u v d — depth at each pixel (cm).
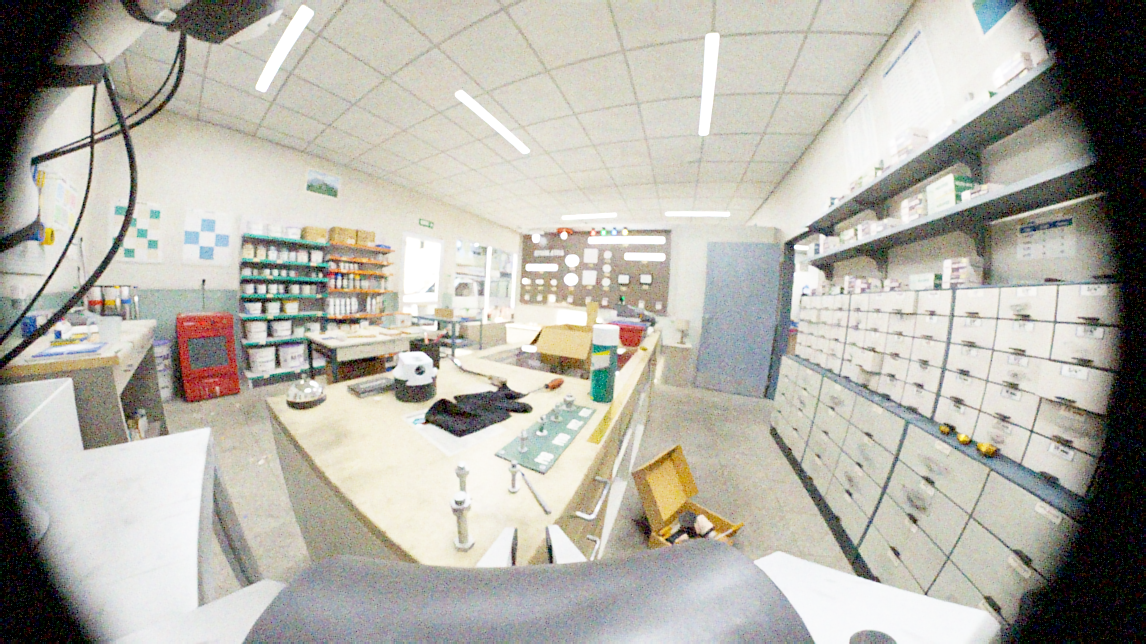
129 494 12.4
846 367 125.1
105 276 104.2
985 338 42.7
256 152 209.7
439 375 74.4
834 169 162.0
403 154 298.5
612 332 60.0
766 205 345.1
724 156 258.6
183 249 163.3
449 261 529.1
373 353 193.5
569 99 202.5
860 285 121.8
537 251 469.6
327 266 287.3
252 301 224.4
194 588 9.2
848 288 136.6
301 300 285.7
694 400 302.3
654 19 115.4
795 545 91.6
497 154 308.7
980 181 47.4
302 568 69.7
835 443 110.4
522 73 172.6
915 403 70.1
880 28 70.8
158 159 127.2
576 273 440.6
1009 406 32.0
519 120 237.2
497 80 180.3
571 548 10.1
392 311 421.4
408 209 424.6
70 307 7.7
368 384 56.9
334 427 38.9
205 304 188.6
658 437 214.6
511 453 38.9
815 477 120.7
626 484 142.2
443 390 63.3
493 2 110.6
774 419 201.5
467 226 563.4
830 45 95.5
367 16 107.7
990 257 48.1
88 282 8.8
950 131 46.3
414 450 37.0
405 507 25.5
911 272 92.5
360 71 153.2
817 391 140.2
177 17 7.5
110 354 42.7
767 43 111.3
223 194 189.6
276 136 213.7
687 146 253.8
